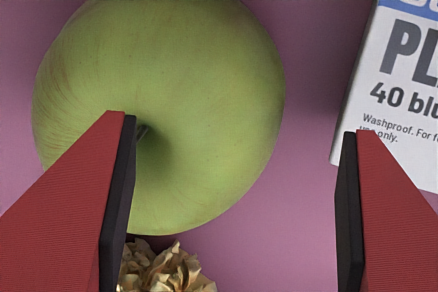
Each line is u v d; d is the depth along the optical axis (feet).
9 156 1.314
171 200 1.042
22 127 1.290
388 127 1.096
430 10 1.027
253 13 1.164
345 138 0.603
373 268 0.518
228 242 1.317
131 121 0.604
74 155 0.574
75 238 0.523
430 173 1.113
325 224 1.278
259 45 1.066
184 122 0.997
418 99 1.075
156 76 0.982
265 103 1.043
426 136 1.093
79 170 0.565
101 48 0.999
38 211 0.537
